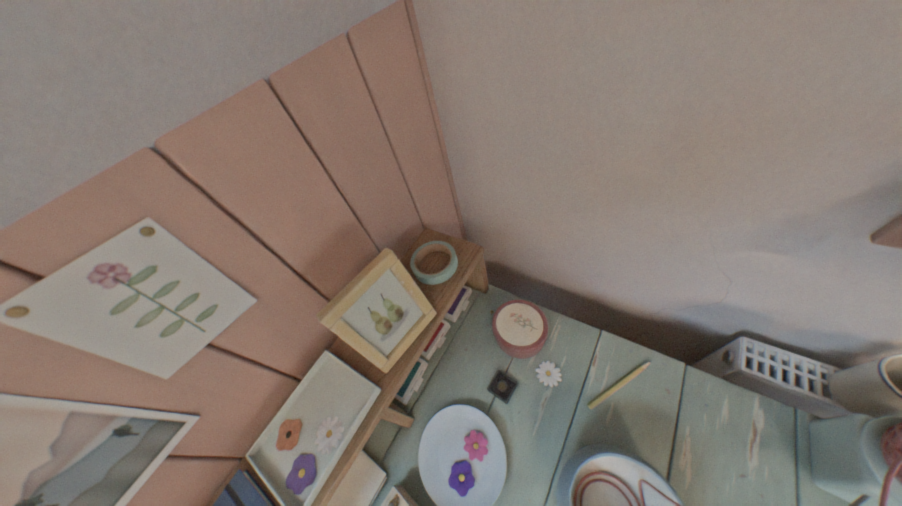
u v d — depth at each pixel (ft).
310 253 1.240
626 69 1.035
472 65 1.342
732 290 1.484
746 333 1.648
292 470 1.094
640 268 1.719
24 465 0.721
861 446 0.941
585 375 1.499
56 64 0.476
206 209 0.877
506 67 1.263
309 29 0.902
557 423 1.398
